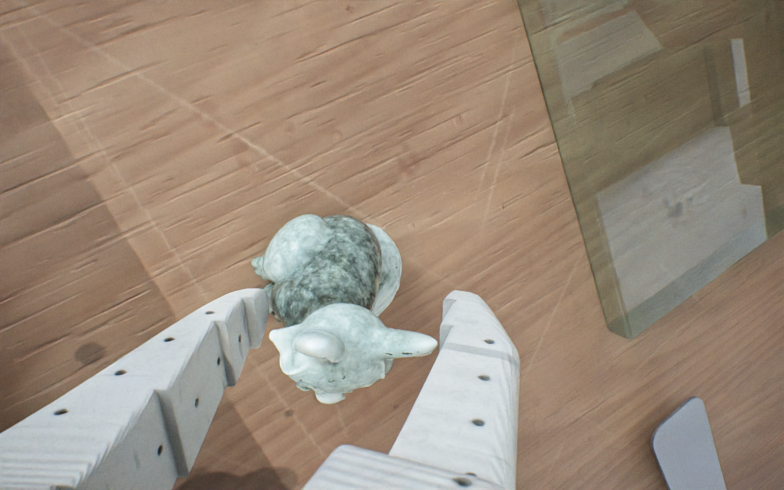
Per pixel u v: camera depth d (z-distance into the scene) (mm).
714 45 180
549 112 159
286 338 98
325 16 128
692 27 174
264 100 127
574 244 172
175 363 87
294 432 146
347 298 111
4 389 117
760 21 186
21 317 115
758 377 225
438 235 152
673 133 180
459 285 158
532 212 163
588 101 164
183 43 118
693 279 197
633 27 165
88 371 123
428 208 149
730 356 215
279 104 128
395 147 142
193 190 124
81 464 66
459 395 78
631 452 202
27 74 108
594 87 163
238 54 123
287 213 134
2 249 112
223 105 123
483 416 74
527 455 181
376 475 51
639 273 186
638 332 191
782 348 228
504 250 162
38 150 111
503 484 63
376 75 136
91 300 120
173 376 84
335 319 98
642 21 166
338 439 152
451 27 142
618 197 176
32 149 111
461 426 72
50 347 119
